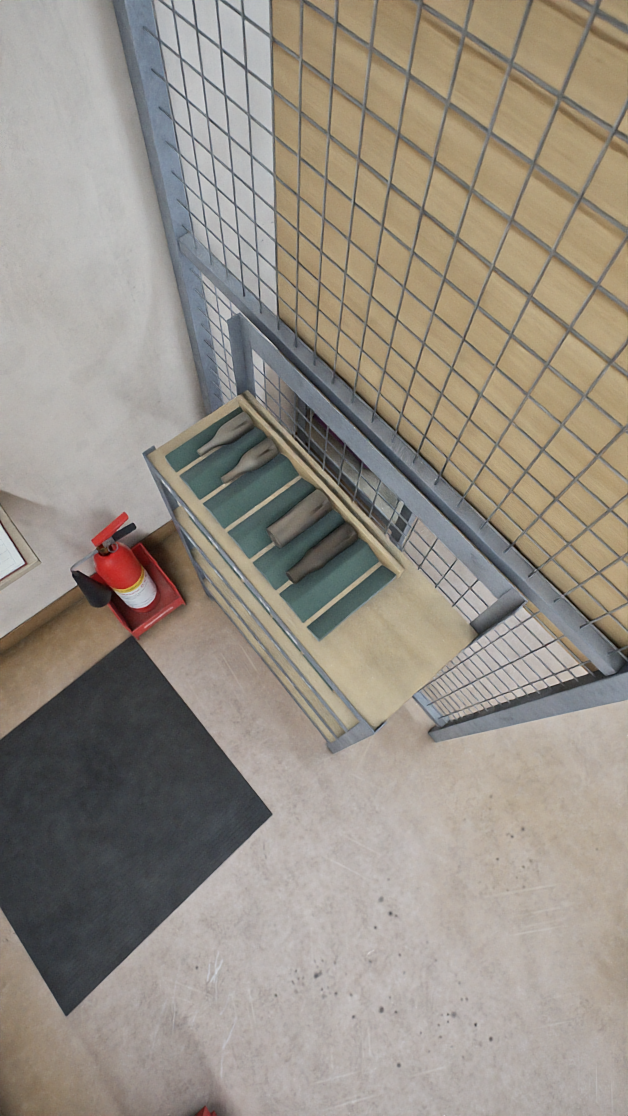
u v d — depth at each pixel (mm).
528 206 510
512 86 459
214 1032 1524
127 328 1217
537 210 506
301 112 635
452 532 867
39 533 1546
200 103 958
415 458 882
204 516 1084
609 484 632
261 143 1097
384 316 771
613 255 451
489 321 628
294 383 997
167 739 1795
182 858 1671
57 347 1133
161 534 2014
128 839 1686
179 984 1562
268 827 1713
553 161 469
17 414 1191
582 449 633
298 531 1041
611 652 779
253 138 1077
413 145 542
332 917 1630
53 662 1882
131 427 1472
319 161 690
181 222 1049
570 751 1818
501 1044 1530
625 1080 1508
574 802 1762
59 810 1710
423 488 898
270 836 1704
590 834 1729
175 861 1667
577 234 490
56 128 841
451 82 471
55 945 1582
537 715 1062
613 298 476
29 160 849
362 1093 1484
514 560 839
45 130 834
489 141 502
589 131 434
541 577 830
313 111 648
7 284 968
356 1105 1475
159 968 1574
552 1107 1483
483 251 578
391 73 539
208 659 1899
